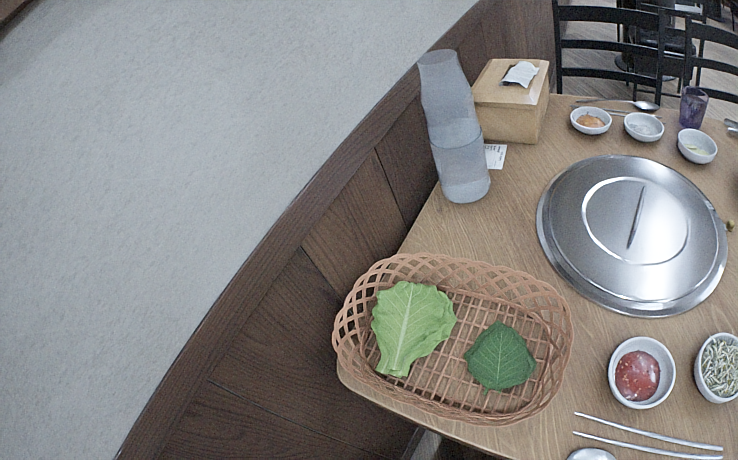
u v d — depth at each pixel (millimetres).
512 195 597
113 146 223
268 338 414
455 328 473
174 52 246
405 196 635
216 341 341
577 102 717
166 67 244
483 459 911
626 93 1806
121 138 227
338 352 442
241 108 321
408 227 667
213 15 265
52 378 191
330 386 546
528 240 526
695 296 355
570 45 1028
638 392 317
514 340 418
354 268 543
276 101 356
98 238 226
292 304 441
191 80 268
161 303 285
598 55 2207
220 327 343
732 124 499
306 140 406
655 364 328
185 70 260
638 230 450
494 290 491
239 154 332
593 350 383
